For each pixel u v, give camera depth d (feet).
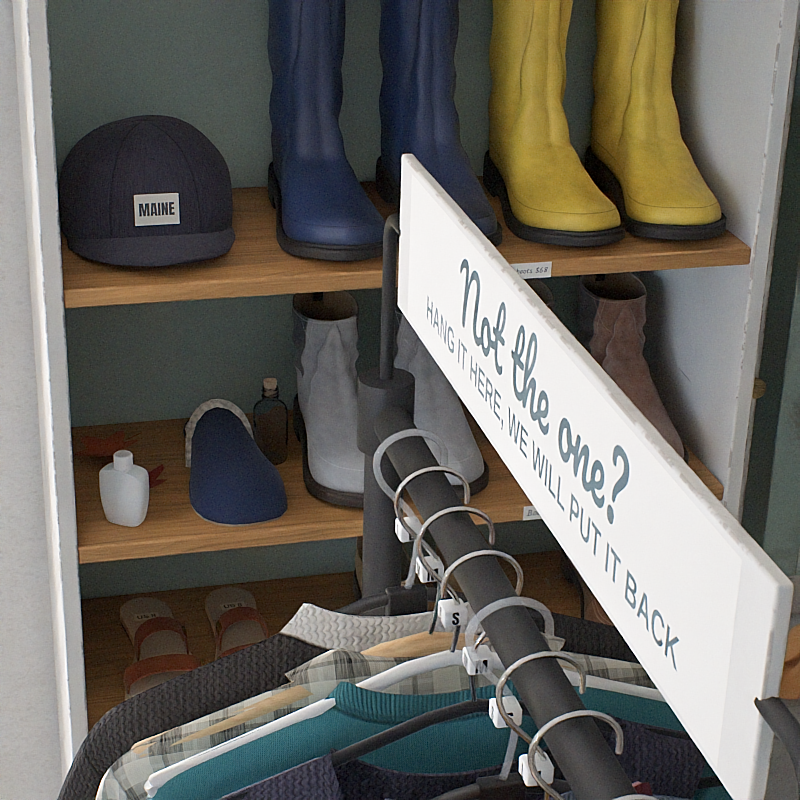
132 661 6.855
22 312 6.789
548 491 3.044
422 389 6.671
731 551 2.316
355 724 3.807
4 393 6.906
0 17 6.317
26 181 6.255
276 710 3.985
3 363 6.855
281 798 3.613
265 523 6.267
